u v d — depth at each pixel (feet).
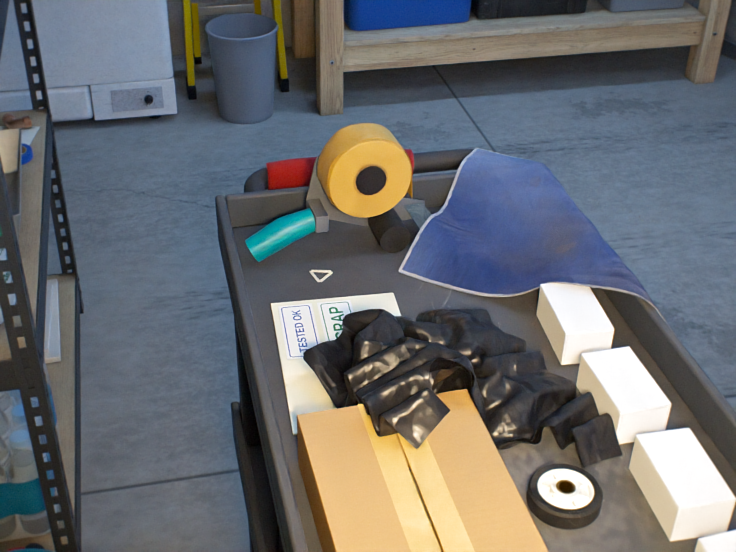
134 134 10.814
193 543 6.291
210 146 10.618
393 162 3.914
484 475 2.852
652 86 12.053
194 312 8.244
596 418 3.201
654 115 11.404
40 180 6.464
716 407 3.207
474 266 3.983
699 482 2.925
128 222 9.360
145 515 6.470
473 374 3.030
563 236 4.054
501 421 3.219
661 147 10.766
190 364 7.705
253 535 4.261
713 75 12.113
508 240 4.152
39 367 5.055
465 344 3.383
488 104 11.570
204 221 9.396
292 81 12.002
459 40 11.199
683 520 2.882
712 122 11.281
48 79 10.492
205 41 12.578
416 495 2.785
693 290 8.614
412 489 2.803
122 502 6.557
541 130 11.050
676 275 8.795
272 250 4.003
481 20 11.462
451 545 2.644
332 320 3.743
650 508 3.027
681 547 2.907
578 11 11.675
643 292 3.673
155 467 6.817
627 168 10.371
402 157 3.913
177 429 7.121
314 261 4.080
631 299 3.701
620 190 9.997
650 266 8.903
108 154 10.437
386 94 11.746
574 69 12.430
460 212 4.302
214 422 7.186
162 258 8.881
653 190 10.008
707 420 3.270
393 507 2.749
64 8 10.139
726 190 10.032
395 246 4.122
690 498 2.874
